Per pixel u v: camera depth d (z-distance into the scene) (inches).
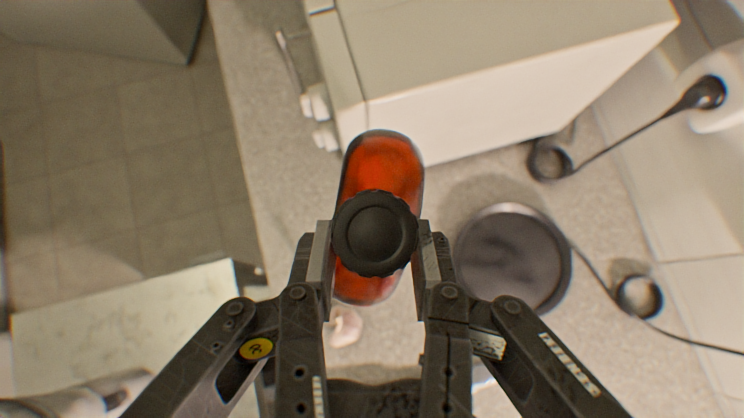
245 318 4.46
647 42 15.57
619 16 14.76
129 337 27.93
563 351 4.08
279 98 25.89
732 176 17.91
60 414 18.88
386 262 5.25
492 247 22.99
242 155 25.10
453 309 4.55
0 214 61.66
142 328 28.05
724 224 18.94
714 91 15.92
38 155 63.64
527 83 16.25
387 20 14.88
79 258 60.00
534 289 22.45
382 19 14.89
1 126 64.81
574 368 3.90
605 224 23.81
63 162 63.32
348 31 14.82
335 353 22.49
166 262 59.67
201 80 66.02
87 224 61.10
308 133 25.34
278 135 25.35
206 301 28.37
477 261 22.84
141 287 28.66
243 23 27.13
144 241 60.40
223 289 28.54
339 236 5.20
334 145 20.80
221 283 28.63
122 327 28.08
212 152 63.29
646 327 22.52
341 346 22.56
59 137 64.24
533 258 22.82
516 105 18.34
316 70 26.28
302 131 25.38
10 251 60.40
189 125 64.33
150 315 28.23
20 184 62.65
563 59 15.00
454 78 14.35
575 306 22.83
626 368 22.08
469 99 16.22
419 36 14.71
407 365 22.29
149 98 65.47
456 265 22.59
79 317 28.28
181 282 28.69
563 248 22.83
